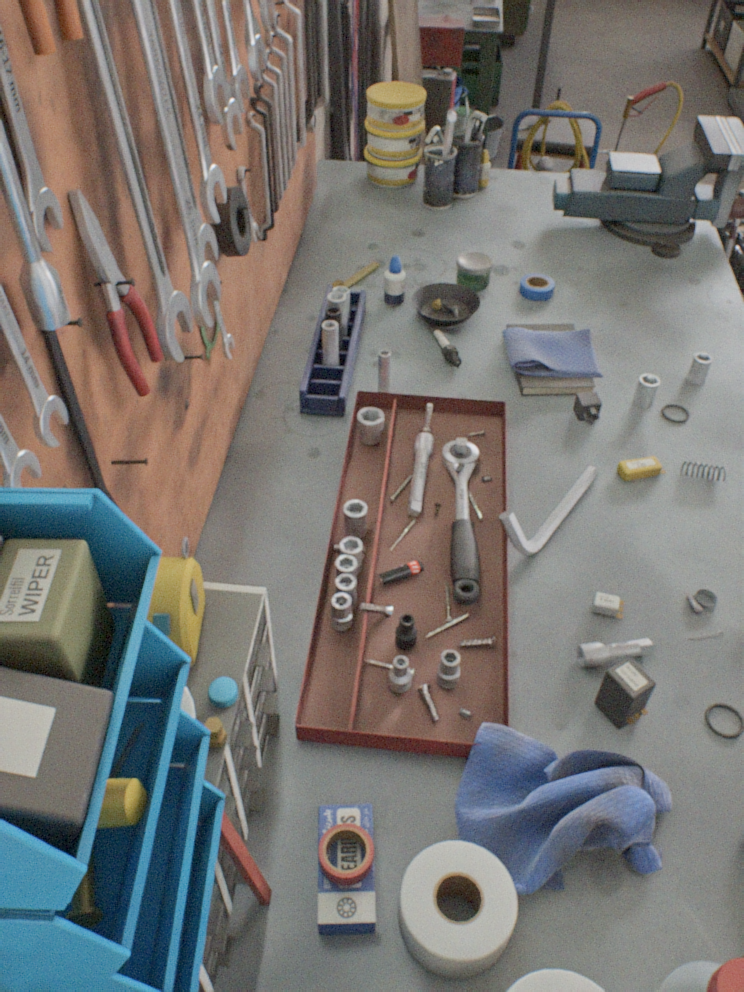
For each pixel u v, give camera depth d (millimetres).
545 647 855
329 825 695
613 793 684
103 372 634
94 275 602
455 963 611
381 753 772
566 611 887
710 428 1096
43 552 335
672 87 4709
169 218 753
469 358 1199
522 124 3301
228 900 656
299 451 1059
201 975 581
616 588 909
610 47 5182
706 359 1151
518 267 1377
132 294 621
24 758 284
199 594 668
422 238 1442
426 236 1447
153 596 618
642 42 5260
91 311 602
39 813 275
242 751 668
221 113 812
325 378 1146
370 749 774
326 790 746
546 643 858
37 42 460
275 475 1028
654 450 1065
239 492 1007
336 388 1114
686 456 1058
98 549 367
